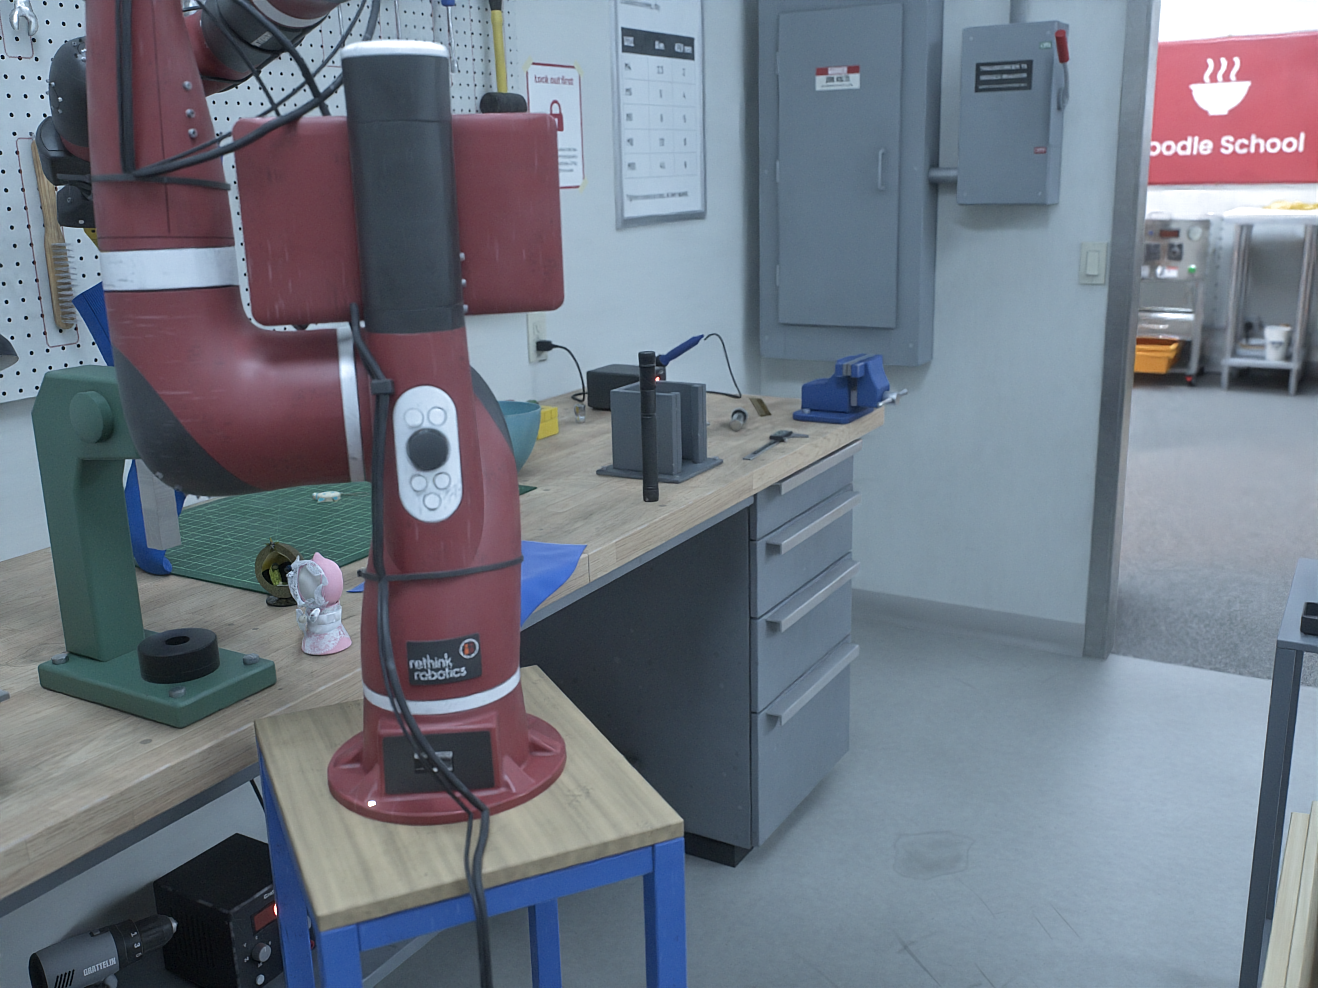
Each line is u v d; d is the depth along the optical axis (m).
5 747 1.214
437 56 0.937
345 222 0.990
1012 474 3.626
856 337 3.625
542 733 1.144
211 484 1.035
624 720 2.646
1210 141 7.892
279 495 2.115
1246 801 2.813
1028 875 2.548
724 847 2.603
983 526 3.708
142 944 1.738
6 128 1.724
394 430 0.990
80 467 1.284
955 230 3.543
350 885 0.927
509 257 1.028
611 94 3.056
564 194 2.932
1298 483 5.439
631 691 2.618
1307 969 1.216
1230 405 7.112
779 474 2.311
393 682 0.963
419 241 0.956
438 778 0.977
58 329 1.824
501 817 1.018
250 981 1.895
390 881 0.931
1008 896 2.478
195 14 1.349
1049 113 3.211
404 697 0.964
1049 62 3.183
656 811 1.021
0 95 1.712
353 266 0.999
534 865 0.958
